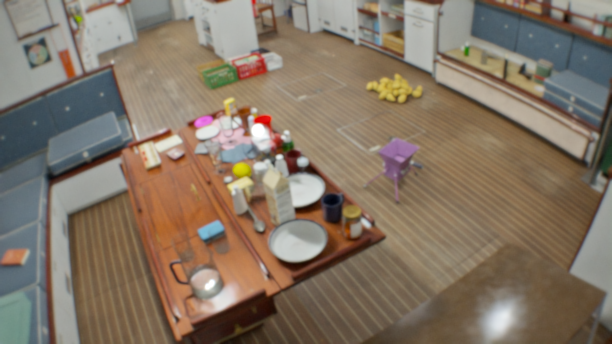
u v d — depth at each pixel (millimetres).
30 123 2809
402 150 2854
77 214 2965
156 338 2015
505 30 3642
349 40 5610
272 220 1607
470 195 2715
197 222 1654
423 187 2840
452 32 3955
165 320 2114
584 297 1306
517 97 3204
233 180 1868
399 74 4478
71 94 2916
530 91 3185
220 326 1303
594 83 2856
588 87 2792
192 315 1276
